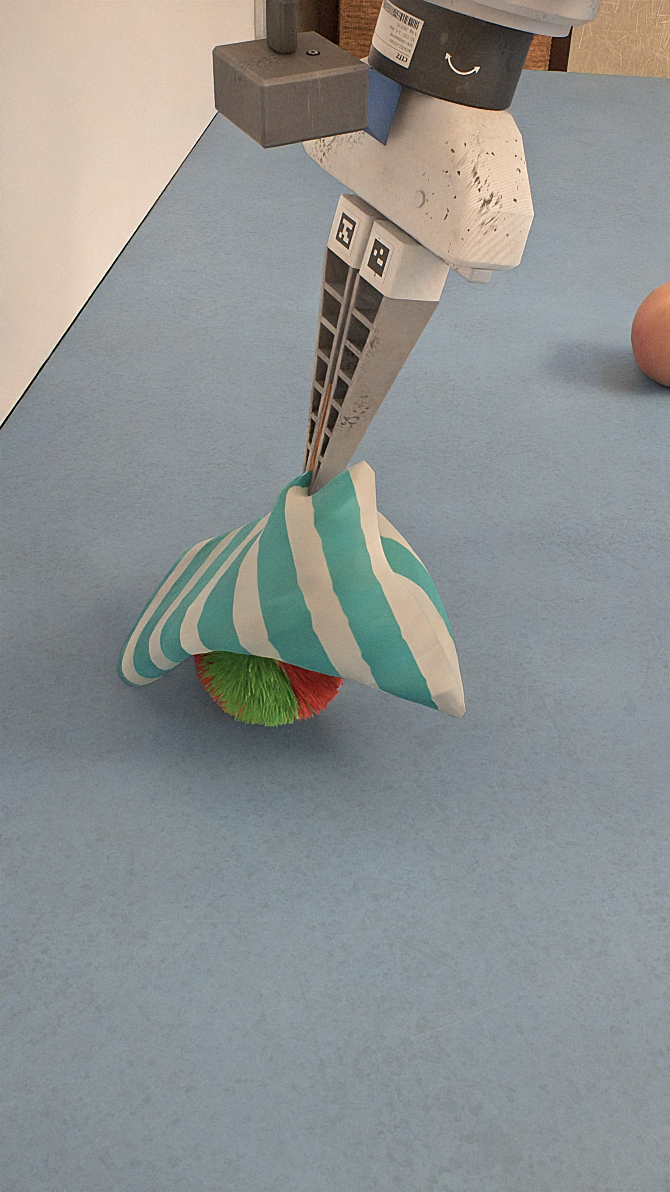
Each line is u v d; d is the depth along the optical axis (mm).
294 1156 441
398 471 810
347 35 2117
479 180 434
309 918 524
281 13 419
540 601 703
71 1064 467
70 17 898
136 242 1106
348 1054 474
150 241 1109
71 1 897
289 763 596
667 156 1335
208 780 586
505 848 557
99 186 1007
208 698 631
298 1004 490
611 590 713
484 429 857
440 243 442
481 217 433
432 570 724
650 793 586
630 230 1160
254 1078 465
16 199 829
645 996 498
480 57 433
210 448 827
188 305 1004
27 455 814
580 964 509
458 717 625
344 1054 474
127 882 536
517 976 503
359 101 428
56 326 936
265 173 1259
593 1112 457
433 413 873
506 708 631
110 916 522
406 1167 439
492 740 612
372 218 488
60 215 920
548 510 778
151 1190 430
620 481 807
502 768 597
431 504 780
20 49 809
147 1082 462
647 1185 436
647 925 525
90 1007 487
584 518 772
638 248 1125
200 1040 477
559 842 561
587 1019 488
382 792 582
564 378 920
